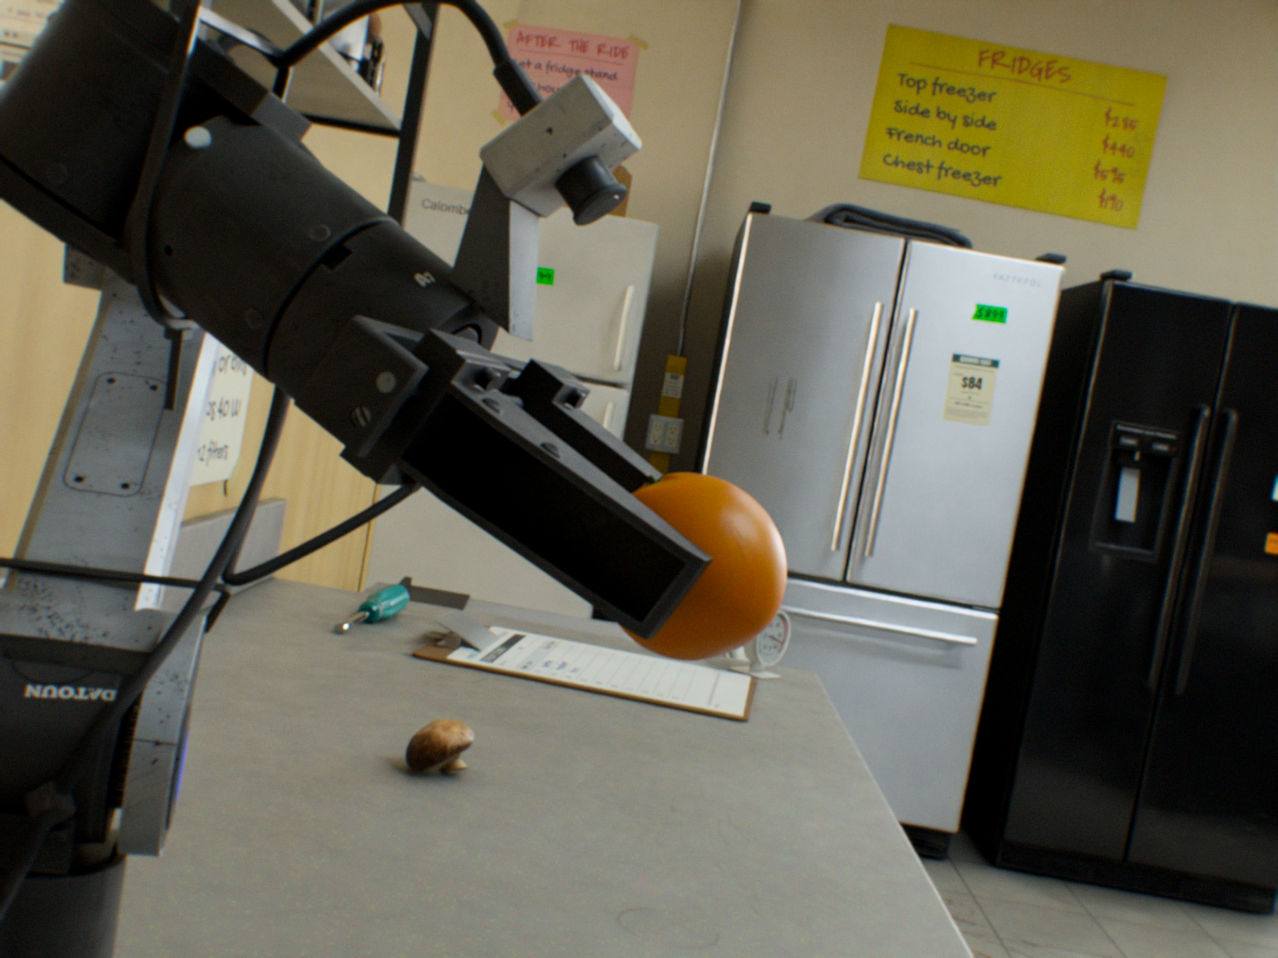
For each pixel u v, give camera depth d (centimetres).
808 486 435.2
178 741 51.2
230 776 95.0
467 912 78.7
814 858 99.5
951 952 85.7
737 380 433.8
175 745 50.3
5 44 514.9
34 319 101.7
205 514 149.8
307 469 191.3
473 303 41.3
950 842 469.1
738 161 513.7
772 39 511.3
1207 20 508.9
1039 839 441.6
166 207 41.4
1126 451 441.5
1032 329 431.9
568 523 38.9
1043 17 509.7
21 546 56.1
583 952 76.0
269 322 41.0
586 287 437.6
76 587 55.0
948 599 437.0
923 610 436.7
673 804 106.6
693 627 39.1
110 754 49.9
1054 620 438.1
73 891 50.1
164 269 42.1
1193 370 433.6
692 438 519.0
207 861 79.5
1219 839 440.9
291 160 42.4
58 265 104.0
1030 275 431.1
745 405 434.2
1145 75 509.7
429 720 118.6
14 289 97.8
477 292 41.3
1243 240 512.7
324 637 144.0
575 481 36.6
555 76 512.9
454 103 514.0
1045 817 441.3
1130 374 434.0
